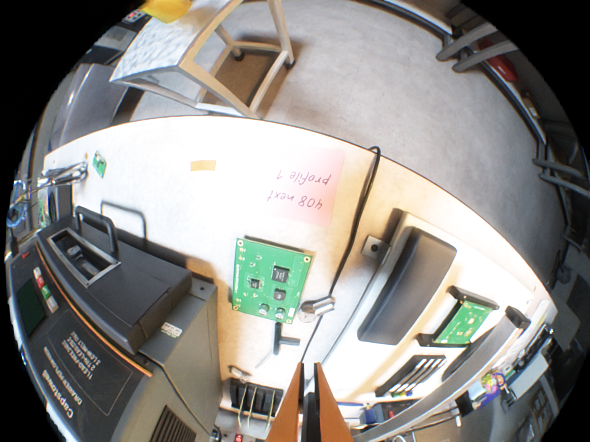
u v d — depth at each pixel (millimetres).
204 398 205
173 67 181
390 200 172
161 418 81
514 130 564
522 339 305
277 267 188
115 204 181
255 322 248
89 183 161
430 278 167
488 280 185
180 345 128
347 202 176
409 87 683
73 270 86
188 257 211
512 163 722
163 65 163
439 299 199
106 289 101
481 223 170
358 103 782
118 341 84
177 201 181
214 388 262
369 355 245
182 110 791
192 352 156
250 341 268
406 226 164
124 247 161
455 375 94
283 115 839
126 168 159
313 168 164
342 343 234
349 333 225
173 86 689
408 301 179
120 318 90
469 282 187
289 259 188
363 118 821
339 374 269
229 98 451
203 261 212
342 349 239
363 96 758
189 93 738
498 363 282
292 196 177
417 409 111
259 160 163
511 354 341
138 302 112
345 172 164
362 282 213
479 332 232
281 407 57
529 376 353
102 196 174
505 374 346
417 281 169
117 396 54
